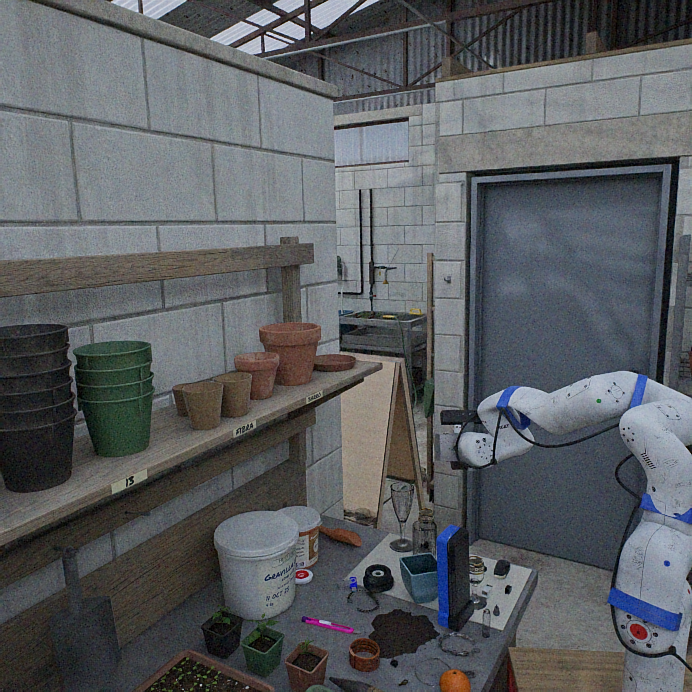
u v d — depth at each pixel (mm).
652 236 2760
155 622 1410
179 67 1393
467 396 3329
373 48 6342
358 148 6629
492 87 2915
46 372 872
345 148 6712
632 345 2880
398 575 1571
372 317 6241
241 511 1656
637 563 943
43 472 899
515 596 1470
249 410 1287
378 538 1767
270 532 1445
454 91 3010
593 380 1095
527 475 3254
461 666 1245
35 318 1131
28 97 1090
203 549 1534
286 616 1420
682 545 942
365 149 6578
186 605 1472
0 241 1064
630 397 1092
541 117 2827
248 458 1573
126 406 1014
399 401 3087
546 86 2794
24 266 1012
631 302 2851
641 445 971
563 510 3187
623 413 1099
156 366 1398
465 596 1374
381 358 3011
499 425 1298
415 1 5999
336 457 2157
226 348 1605
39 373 865
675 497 961
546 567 3164
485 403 1309
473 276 3122
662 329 2841
